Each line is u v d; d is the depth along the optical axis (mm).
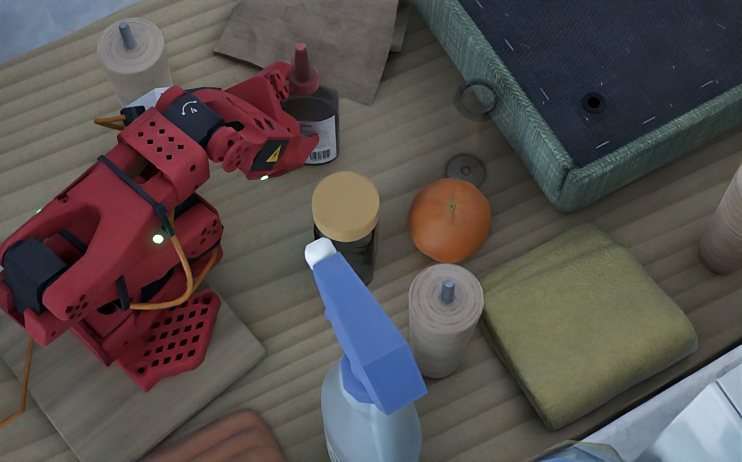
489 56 834
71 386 800
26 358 799
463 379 817
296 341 829
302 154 787
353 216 756
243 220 870
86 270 632
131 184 660
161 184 663
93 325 744
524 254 854
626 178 839
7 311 662
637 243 862
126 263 650
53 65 930
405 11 919
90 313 747
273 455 782
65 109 912
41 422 803
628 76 825
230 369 806
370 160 892
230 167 684
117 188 659
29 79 925
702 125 827
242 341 815
